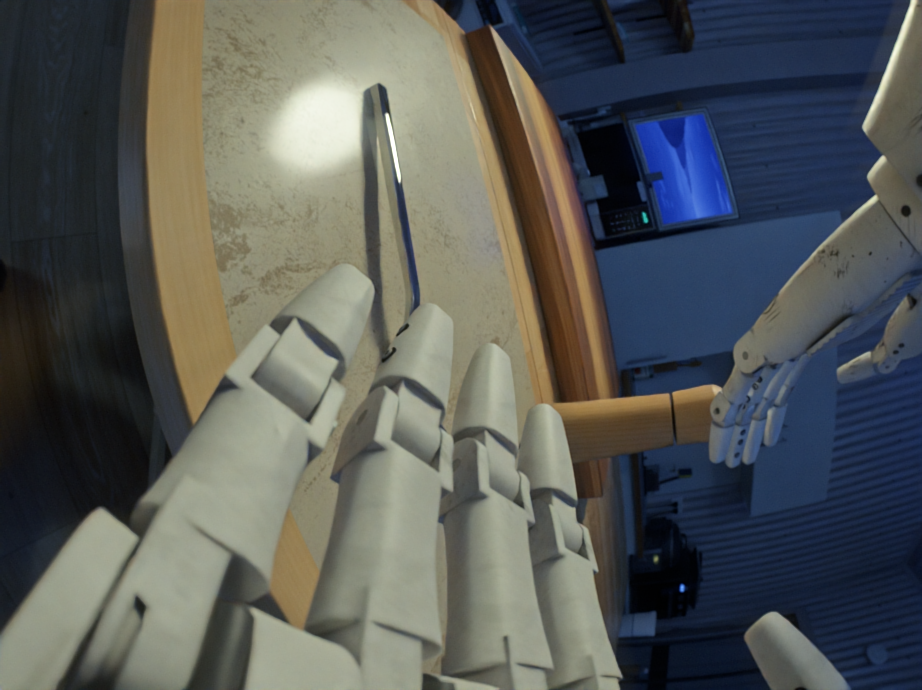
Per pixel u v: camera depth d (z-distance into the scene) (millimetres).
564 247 407
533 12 1862
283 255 116
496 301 279
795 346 126
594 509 520
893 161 66
